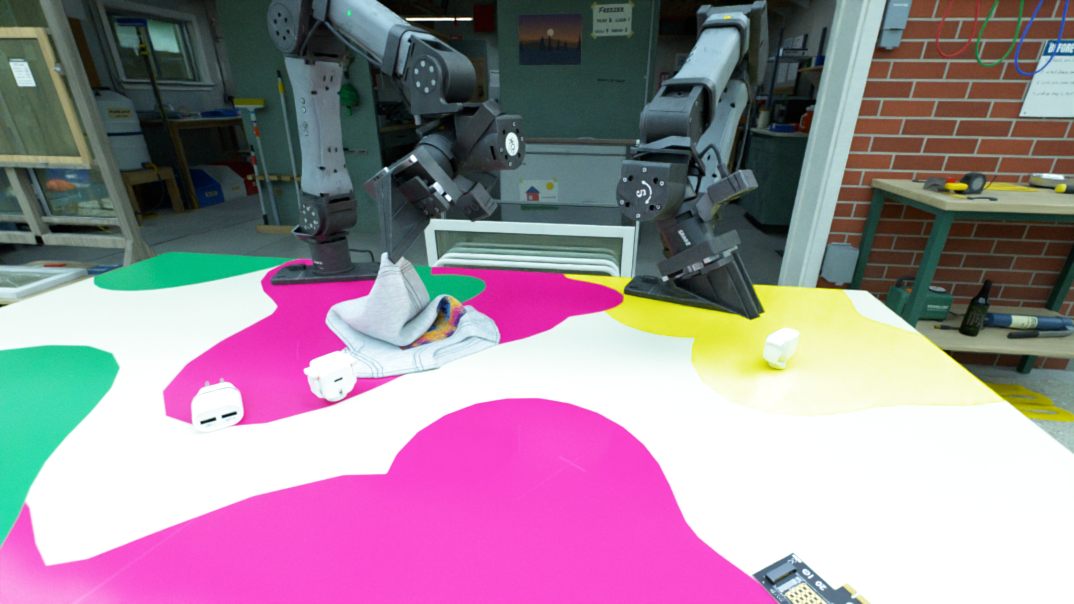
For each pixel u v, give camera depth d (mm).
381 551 334
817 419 480
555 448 435
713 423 472
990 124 1891
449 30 8771
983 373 2218
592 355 595
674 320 693
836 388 533
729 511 371
